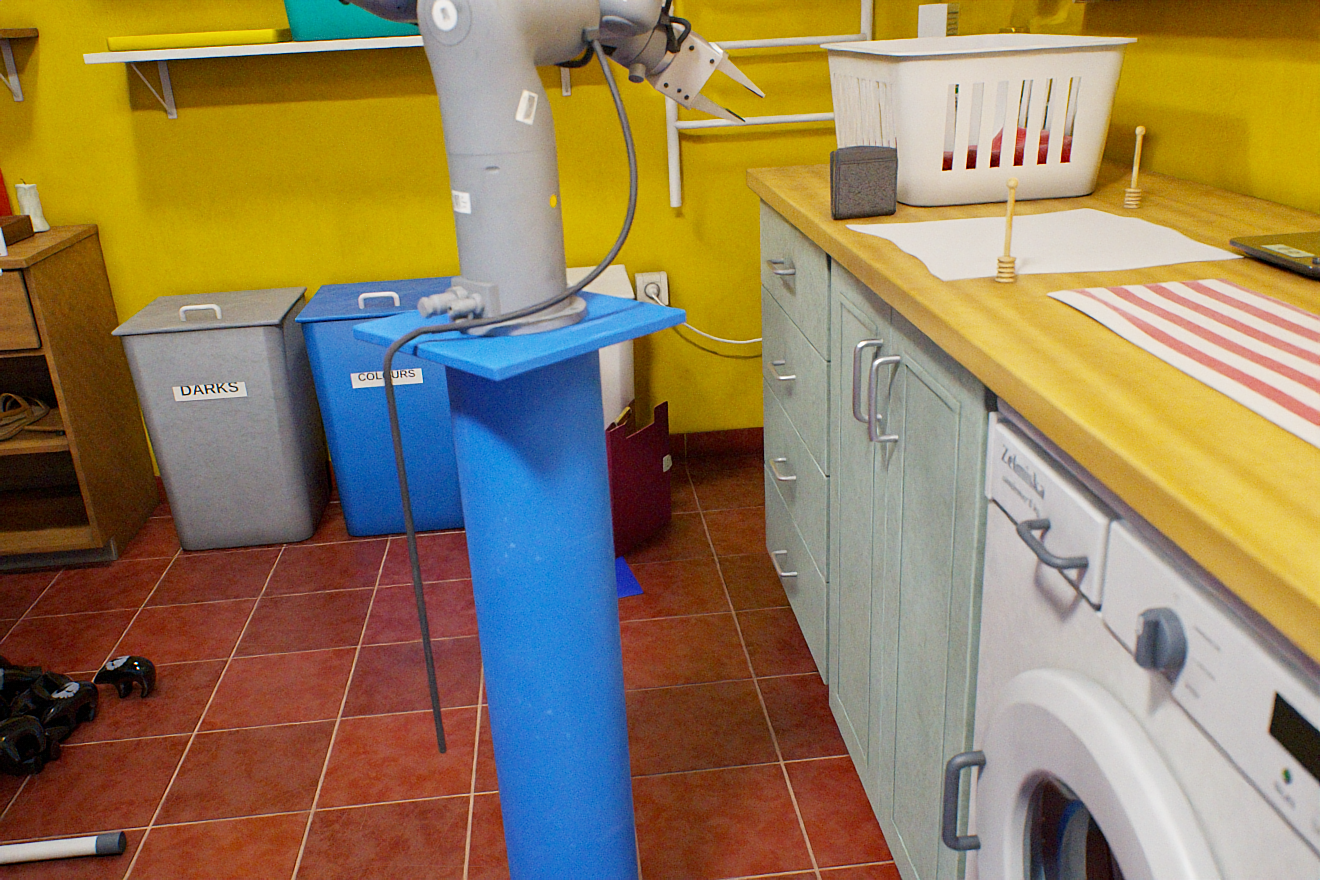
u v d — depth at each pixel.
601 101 2.800
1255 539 0.630
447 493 2.759
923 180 1.629
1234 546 0.634
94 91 2.675
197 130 2.729
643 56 1.292
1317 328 0.986
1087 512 0.858
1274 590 0.601
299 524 2.755
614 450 2.513
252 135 2.746
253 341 2.560
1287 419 0.792
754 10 2.759
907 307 1.200
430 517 2.780
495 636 1.107
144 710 2.116
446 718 2.047
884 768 1.551
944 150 2.039
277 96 2.720
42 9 2.601
